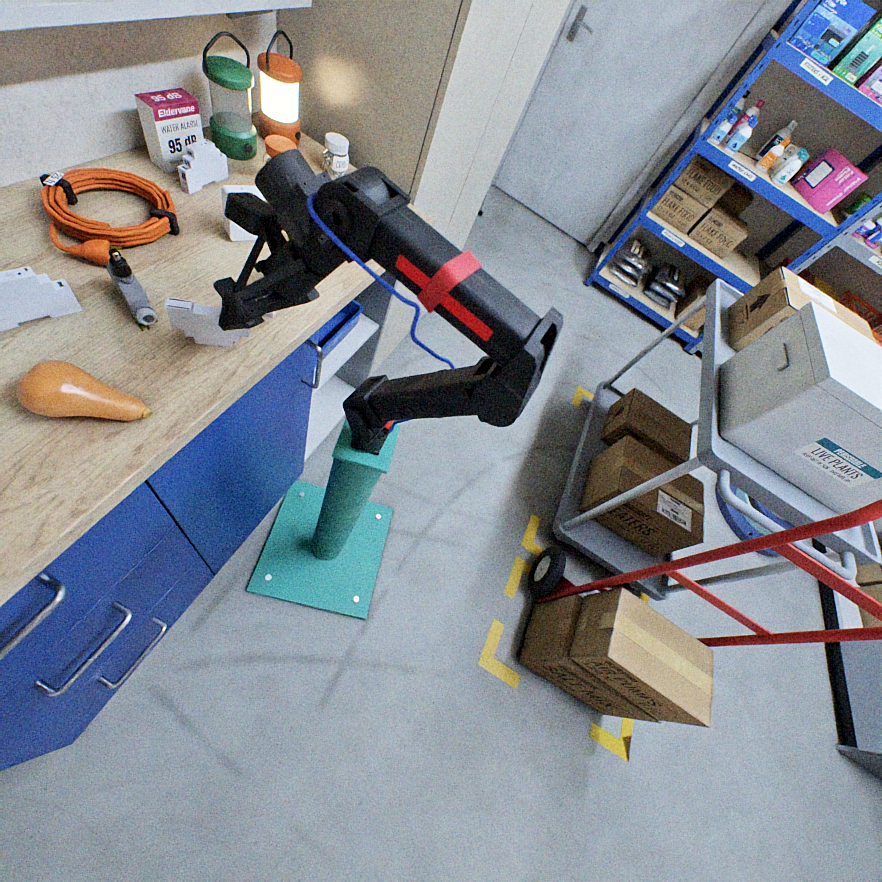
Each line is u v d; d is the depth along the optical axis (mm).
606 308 2767
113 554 588
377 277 404
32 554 411
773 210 2486
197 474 681
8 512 421
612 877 1171
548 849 1154
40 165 643
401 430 1701
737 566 1963
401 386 557
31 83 580
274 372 721
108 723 985
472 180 1369
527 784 1216
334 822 1032
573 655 1156
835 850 1430
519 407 418
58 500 441
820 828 1451
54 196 603
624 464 1505
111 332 557
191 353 582
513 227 2895
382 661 1249
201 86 800
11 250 568
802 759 1564
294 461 1191
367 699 1187
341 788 1069
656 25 2181
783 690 1694
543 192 2995
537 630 1379
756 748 1522
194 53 753
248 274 476
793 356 976
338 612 1266
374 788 1092
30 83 579
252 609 1203
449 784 1152
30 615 497
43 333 525
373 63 833
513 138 2841
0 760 640
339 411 1522
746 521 2081
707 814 1346
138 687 1035
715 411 1066
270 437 893
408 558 1438
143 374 543
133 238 621
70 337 534
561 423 2049
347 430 717
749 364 1114
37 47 564
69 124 646
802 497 1047
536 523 1695
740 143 2020
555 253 2912
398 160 949
